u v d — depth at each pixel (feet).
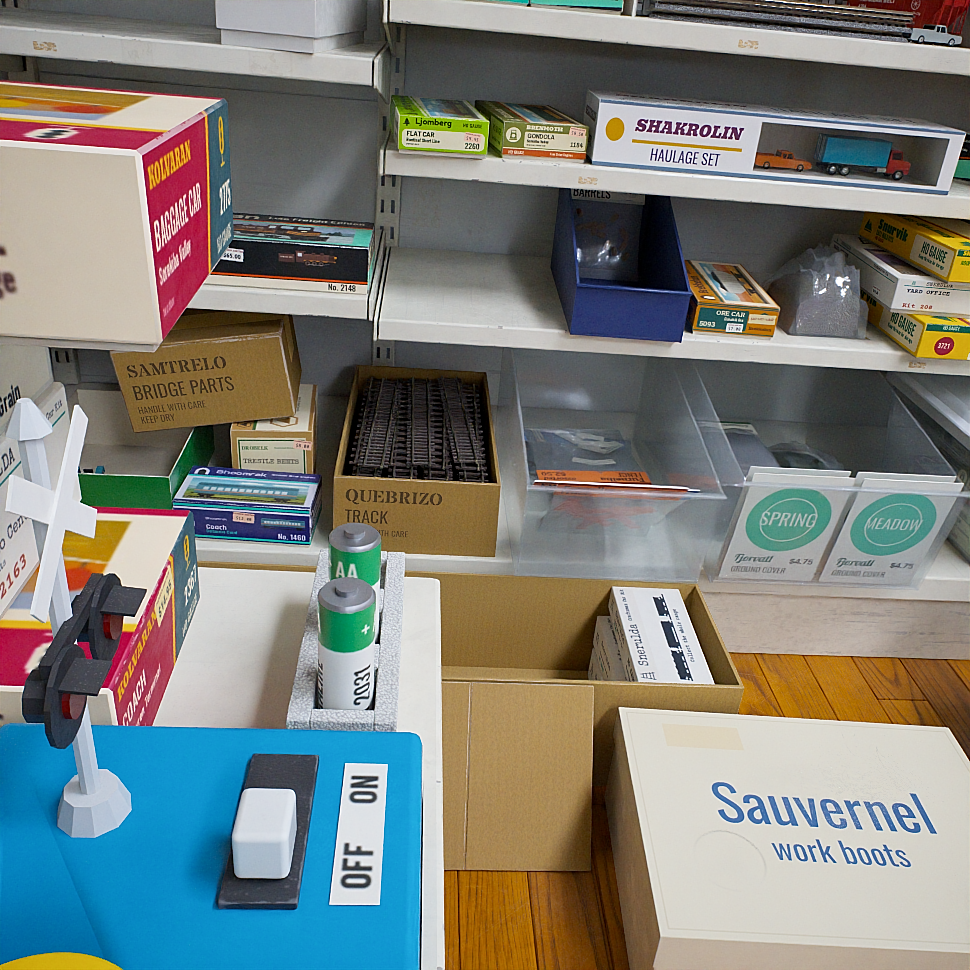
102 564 0.831
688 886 2.036
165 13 3.343
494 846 2.432
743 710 3.082
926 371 3.120
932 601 3.292
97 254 0.540
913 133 2.865
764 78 3.567
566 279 3.129
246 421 3.157
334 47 2.761
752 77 3.563
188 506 2.907
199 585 1.021
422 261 3.581
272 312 2.892
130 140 0.543
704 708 2.599
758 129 2.845
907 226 3.185
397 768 0.634
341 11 2.764
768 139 3.165
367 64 2.564
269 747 0.641
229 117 3.525
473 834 2.432
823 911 2.009
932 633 3.364
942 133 2.868
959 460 3.597
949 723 3.114
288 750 0.640
